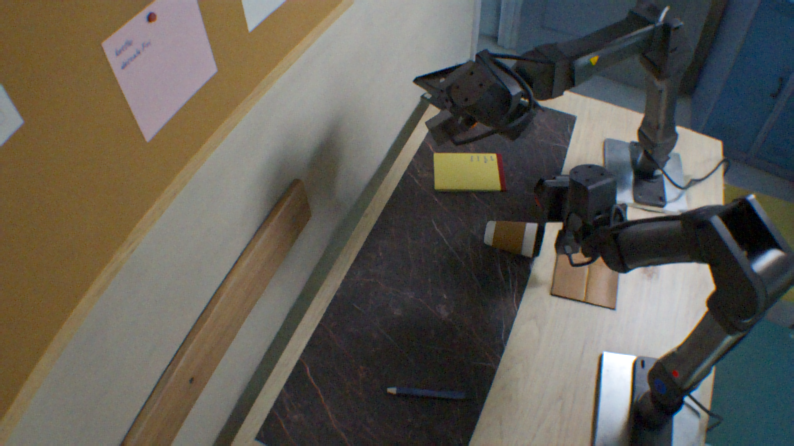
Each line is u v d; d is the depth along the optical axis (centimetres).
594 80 248.9
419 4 108.3
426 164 111.7
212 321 66.9
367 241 99.7
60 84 34.0
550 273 94.9
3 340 34.2
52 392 42.5
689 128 228.3
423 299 92.0
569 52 70.0
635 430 73.8
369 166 112.2
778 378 106.3
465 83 69.7
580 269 94.8
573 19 232.8
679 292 91.4
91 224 42.0
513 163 111.8
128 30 38.8
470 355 85.3
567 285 92.8
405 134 129.0
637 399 76.4
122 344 52.2
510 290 92.8
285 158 76.8
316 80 77.8
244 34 54.9
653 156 97.7
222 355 71.9
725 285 48.6
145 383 58.0
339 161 96.3
